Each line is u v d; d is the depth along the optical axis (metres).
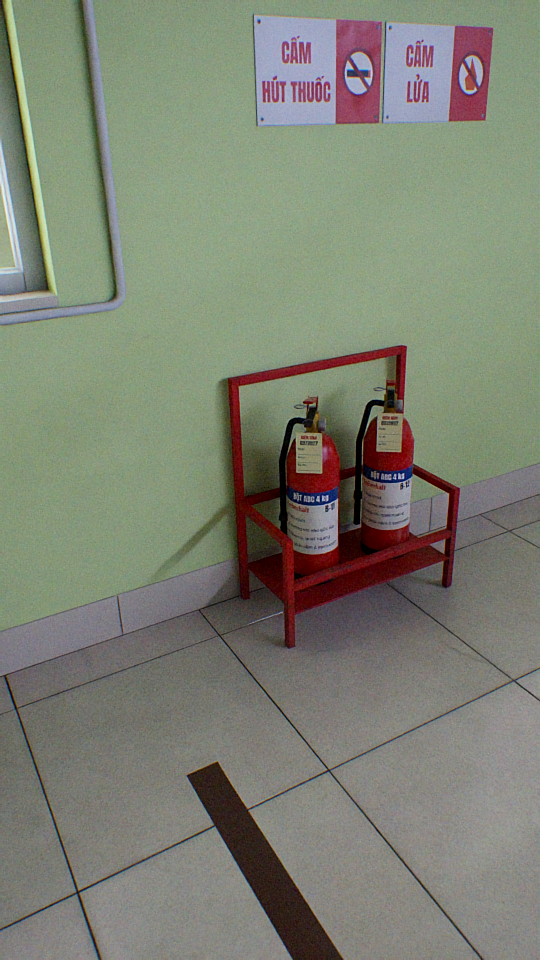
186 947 1.107
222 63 1.441
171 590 1.843
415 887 1.185
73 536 1.658
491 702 1.565
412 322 1.921
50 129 1.333
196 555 1.849
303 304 1.736
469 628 1.802
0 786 1.399
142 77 1.378
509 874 1.200
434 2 1.619
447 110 1.734
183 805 1.345
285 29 1.475
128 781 1.400
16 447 1.518
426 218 1.821
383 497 1.843
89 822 1.318
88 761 1.449
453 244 1.894
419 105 1.691
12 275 1.458
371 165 1.690
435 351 1.999
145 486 1.703
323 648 1.748
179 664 1.711
